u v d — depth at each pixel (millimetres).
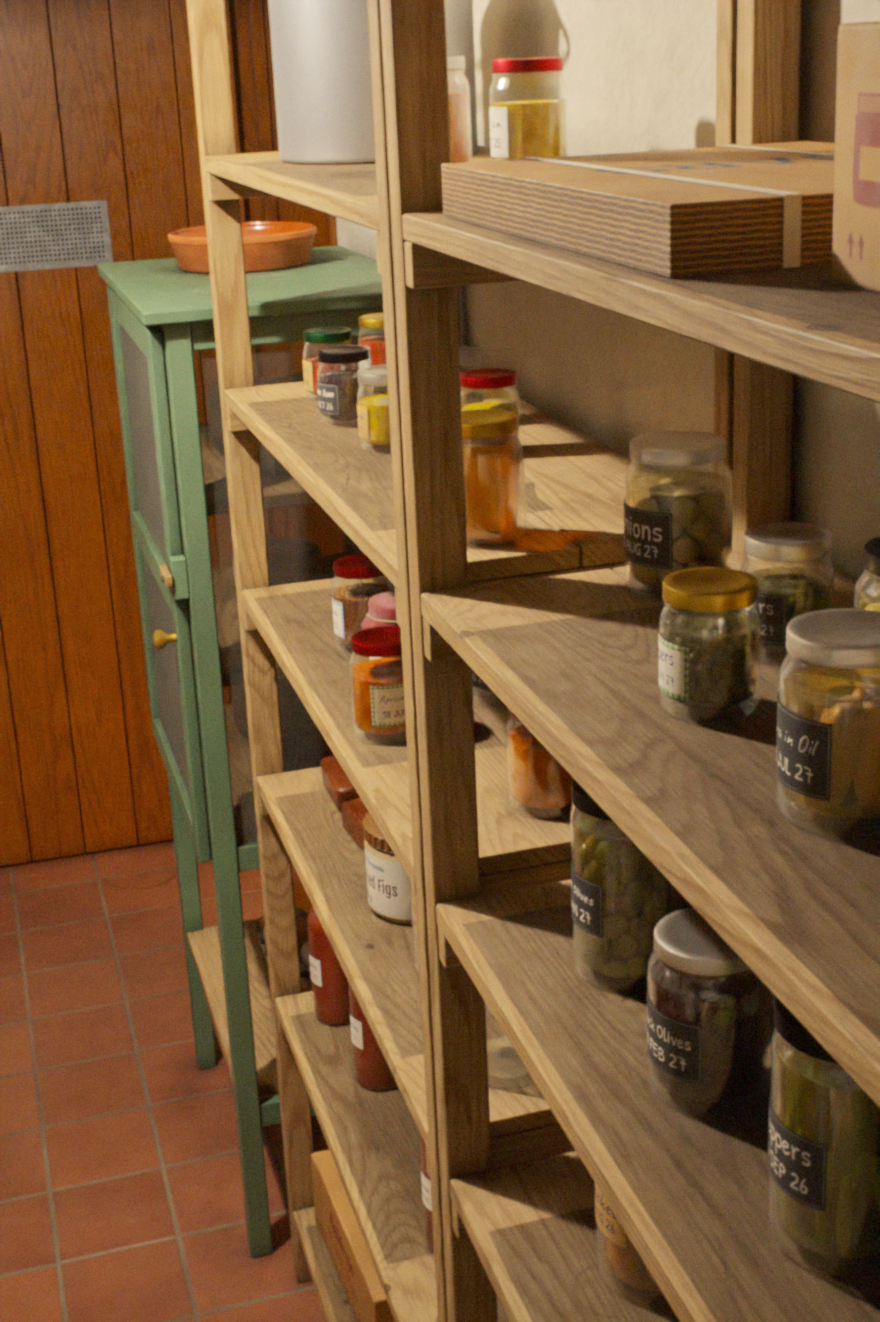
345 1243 2464
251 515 2367
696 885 906
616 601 1359
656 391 1769
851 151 813
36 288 3855
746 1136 1156
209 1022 3330
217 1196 2982
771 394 1445
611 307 917
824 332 709
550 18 1926
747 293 826
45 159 3781
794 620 956
